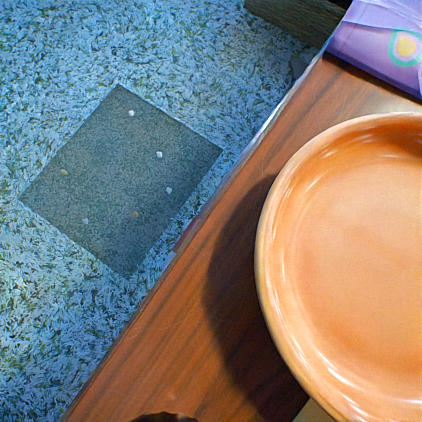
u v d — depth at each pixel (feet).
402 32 0.562
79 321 2.757
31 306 2.781
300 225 0.491
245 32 3.542
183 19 3.582
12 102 3.305
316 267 0.473
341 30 0.567
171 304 0.484
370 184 0.507
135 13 3.574
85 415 0.445
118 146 3.156
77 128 3.207
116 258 2.886
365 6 0.570
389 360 0.444
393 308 0.456
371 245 0.477
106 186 3.052
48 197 3.017
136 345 0.469
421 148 0.505
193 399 0.452
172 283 0.492
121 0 3.622
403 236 0.481
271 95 3.337
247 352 0.469
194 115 3.278
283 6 3.215
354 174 0.514
